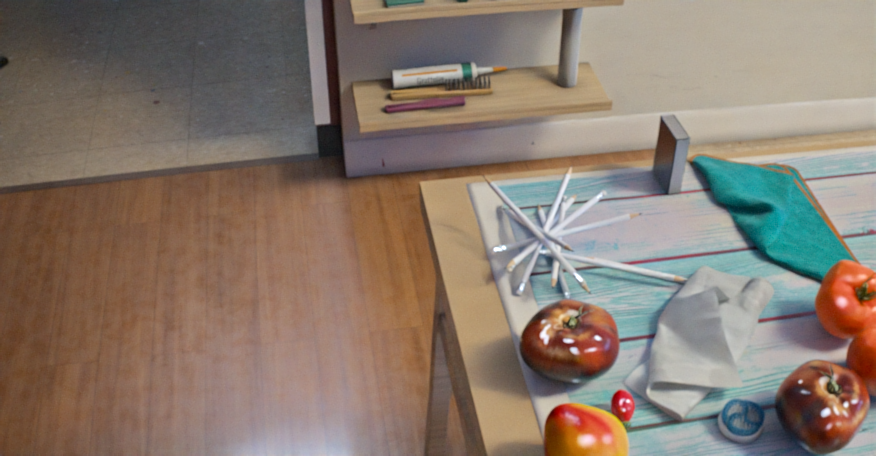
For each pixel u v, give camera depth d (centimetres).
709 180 134.4
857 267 111.2
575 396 106.8
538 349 104.2
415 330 234.2
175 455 205.1
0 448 204.5
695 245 125.8
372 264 251.7
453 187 134.8
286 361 226.3
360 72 260.0
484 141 279.3
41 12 358.5
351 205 269.7
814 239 126.2
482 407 105.8
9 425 209.5
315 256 253.8
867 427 102.9
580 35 251.1
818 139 296.3
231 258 253.0
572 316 104.9
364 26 251.6
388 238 259.4
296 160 284.9
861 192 134.7
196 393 218.4
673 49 271.7
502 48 262.7
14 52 335.5
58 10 359.3
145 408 214.7
